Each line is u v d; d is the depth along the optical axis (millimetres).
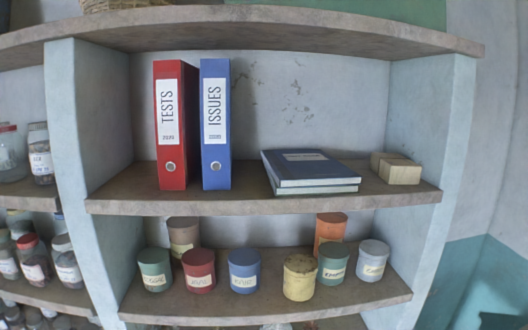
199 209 516
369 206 561
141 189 557
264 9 433
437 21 489
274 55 769
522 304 793
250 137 826
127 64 702
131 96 747
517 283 851
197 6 417
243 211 527
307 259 690
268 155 742
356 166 783
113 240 613
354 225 956
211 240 903
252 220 900
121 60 658
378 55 720
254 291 698
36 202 467
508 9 800
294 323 967
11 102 682
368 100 838
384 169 650
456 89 536
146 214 505
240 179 647
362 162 831
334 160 703
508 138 961
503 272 948
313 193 560
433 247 650
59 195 491
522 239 867
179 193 545
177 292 675
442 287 1142
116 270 609
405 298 664
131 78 733
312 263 673
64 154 470
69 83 436
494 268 1010
